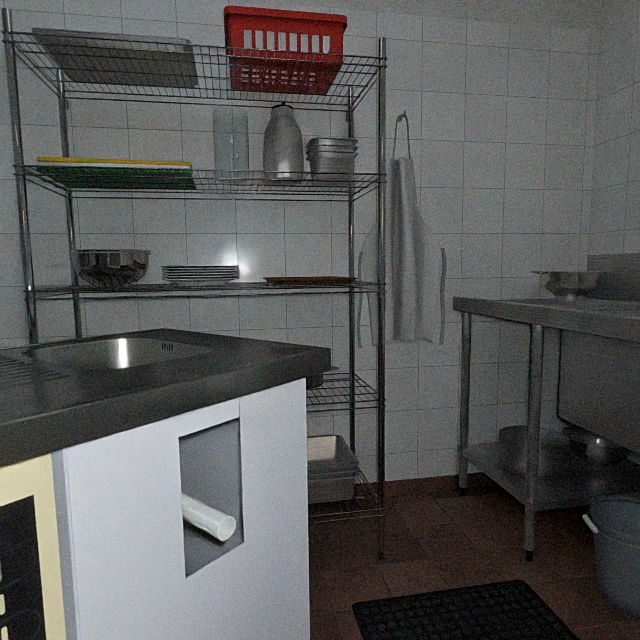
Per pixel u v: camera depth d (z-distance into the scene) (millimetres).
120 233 1827
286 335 1990
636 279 1923
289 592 979
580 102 2114
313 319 2003
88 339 1125
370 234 1989
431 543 1776
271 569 931
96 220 1806
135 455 683
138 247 1844
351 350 1995
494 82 2031
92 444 632
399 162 1926
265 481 901
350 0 1885
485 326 2152
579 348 1420
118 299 1853
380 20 1915
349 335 1992
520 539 1794
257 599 904
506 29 2014
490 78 2026
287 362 842
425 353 2114
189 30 1791
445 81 1992
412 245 1969
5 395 619
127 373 743
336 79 1909
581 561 1656
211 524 787
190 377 697
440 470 2193
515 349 2193
